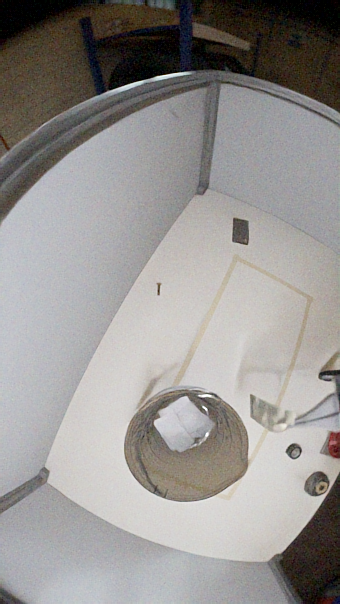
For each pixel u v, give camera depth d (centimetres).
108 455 62.8
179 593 23.3
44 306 37.9
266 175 70.0
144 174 46.7
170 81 22.8
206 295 78.2
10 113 29.5
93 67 36.0
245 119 48.3
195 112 44.9
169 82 23.6
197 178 83.2
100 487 58.9
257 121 47.0
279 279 80.0
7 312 28.2
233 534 52.0
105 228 45.7
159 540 51.6
